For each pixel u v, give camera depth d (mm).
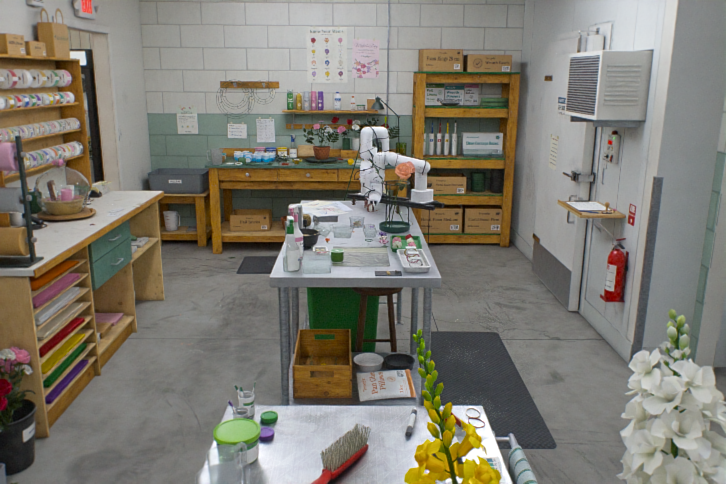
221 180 6403
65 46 4577
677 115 3668
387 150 4268
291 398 3099
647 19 3878
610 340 4391
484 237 6922
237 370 3979
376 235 3588
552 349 4323
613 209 4235
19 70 3992
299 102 6782
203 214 6753
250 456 1487
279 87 6847
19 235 2991
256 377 3889
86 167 4921
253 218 6638
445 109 6576
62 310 3390
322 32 6710
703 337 3906
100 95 5871
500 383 3817
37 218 3844
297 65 6793
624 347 4164
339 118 6938
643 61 3822
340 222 3898
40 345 3151
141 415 3443
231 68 6792
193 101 6871
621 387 3798
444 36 6741
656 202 3791
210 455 1536
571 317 4903
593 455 3111
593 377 3923
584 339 4492
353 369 3411
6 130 3834
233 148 6981
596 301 4680
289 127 6933
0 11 4014
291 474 1466
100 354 3905
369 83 6850
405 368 3372
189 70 6792
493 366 4041
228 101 6797
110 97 5877
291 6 6646
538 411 3513
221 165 6309
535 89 6275
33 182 4444
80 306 3666
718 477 393
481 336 4507
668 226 3831
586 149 4679
